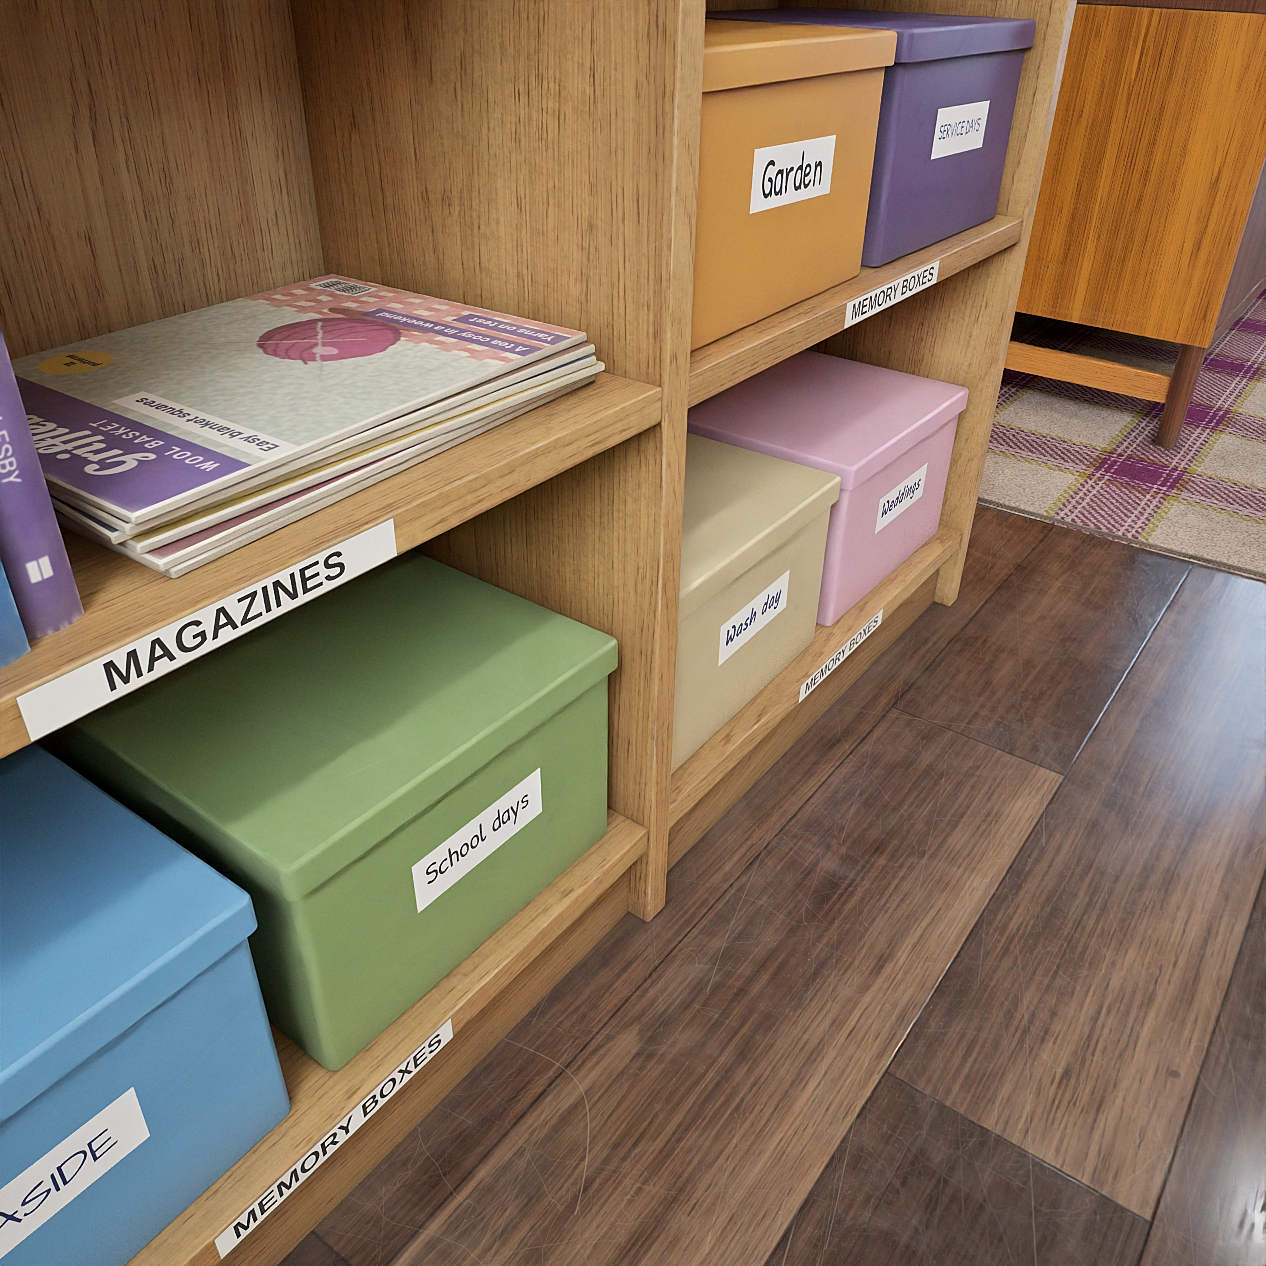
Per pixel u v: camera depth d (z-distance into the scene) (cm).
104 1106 47.8
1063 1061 74.6
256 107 66.6
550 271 62.8
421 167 65.4
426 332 59.6
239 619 42.2
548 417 57.2
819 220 74.7
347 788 57.3
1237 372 199.3
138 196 62.5
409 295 65.9
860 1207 65.6
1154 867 90.8
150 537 41.9
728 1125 70.2
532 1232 64.0
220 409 49.4
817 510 90.3
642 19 52.6
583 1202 65.7
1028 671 115.4
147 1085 49.6
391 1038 63.8
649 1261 62.7
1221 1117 71.0
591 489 68.3
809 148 70.1
